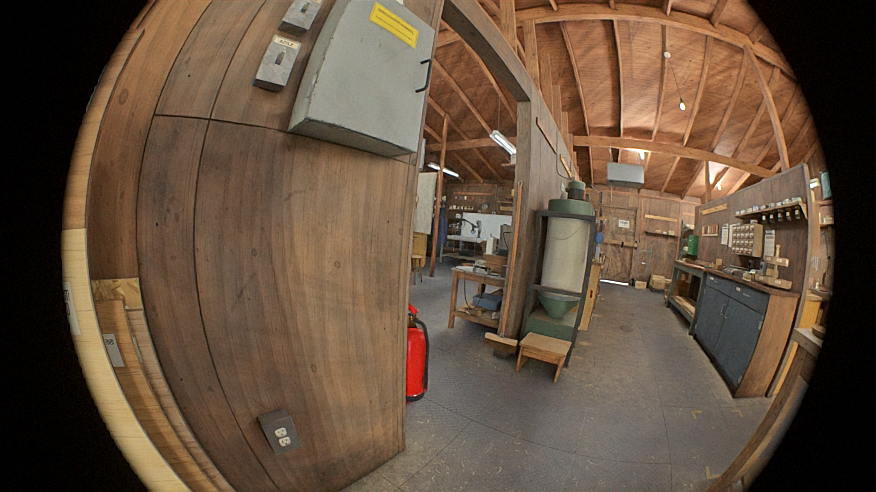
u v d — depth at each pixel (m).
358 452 0.652
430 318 2.695
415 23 0.500
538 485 0.653
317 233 0.523
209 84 0.230
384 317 0.733
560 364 1.497
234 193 0.344
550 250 1.886
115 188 0.103
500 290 3.404
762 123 0.943
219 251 0.331
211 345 0.306
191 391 0.239
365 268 0.655
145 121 0.131
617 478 0.560
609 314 3.016
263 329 0.418
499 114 4.190
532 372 1.673
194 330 0.276
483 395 1.393
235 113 0.303
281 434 0.387
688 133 2.359
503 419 1.155
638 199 4.983
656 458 0.572
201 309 0.295
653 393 1.141
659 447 0.637
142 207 0.171
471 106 4.054
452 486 0.682
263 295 0.419
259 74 0.289
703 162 2.737
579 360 1.814
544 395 1.369
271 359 0.430
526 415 1.180
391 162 0.680
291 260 0.473
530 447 0.912
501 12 1.393
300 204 0.476
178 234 0.250
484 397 1.372
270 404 0.411
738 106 1.188
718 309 1.363
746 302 0.867
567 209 1.746
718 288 1.448
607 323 2.669
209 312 0.310
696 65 1.264
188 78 0.182
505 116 4.203
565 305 1.793
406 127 0.563
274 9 0.262
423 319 2.645
